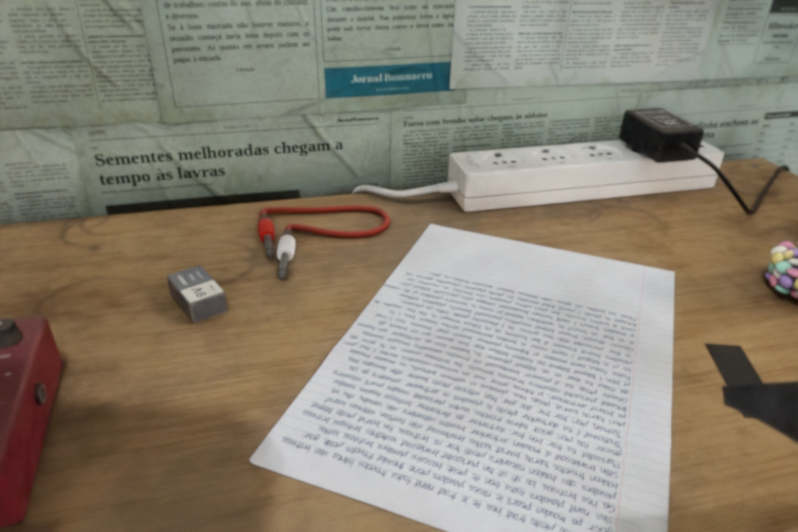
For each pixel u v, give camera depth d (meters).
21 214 0.572
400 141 0.630
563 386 0.385
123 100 0.543
